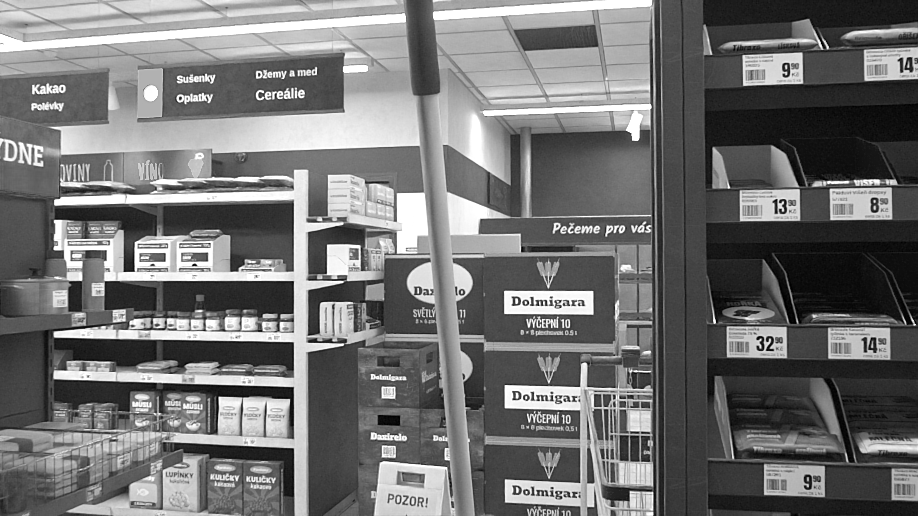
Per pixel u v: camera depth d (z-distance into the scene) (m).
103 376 4.328
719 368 1.044
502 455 3.843
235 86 4.193
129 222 4.743
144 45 6.234
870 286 1.173
